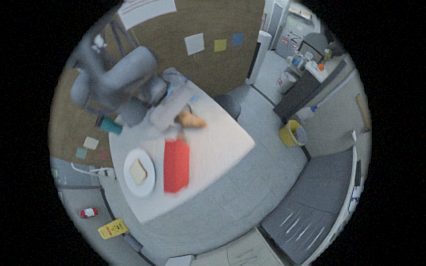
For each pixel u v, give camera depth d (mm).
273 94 1300
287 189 837
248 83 1339
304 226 224
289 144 946
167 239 684
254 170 970
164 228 756
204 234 736
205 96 410
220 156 325
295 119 882
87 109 109
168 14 146
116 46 132
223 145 337
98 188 763
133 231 657
